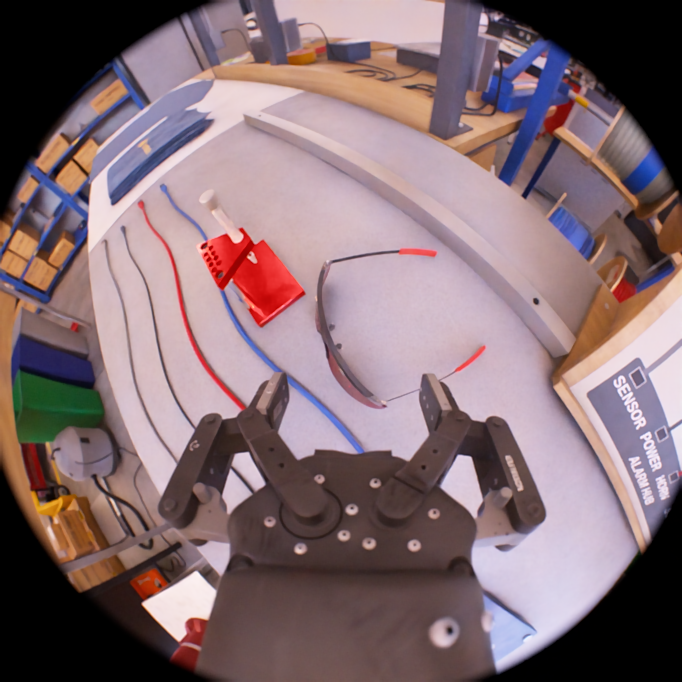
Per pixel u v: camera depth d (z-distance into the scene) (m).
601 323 0.226
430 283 0.273
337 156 0.308
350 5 0.485
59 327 1.108
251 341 0.270
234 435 0.106
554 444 0.212
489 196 0.300
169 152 0.419
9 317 0.580
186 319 0.288
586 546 0.160
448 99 0.259
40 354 0.826
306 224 0.308
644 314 0.121
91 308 1.476
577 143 0.481
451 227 0.256
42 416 0.706
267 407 0.118
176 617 0.296
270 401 0.122
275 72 0.435
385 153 0.337
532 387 0.232
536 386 0.232
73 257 1.762
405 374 0.251
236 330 0.279
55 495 0.899
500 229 0.284
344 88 0.373
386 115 0.376
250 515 0.066
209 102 0.512
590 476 0.191
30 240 1.073
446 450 0.084
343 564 0.052
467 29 0.126
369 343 0.262
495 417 0.104
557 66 0.163
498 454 0.084
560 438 0.212
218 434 0.100
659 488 0.109
